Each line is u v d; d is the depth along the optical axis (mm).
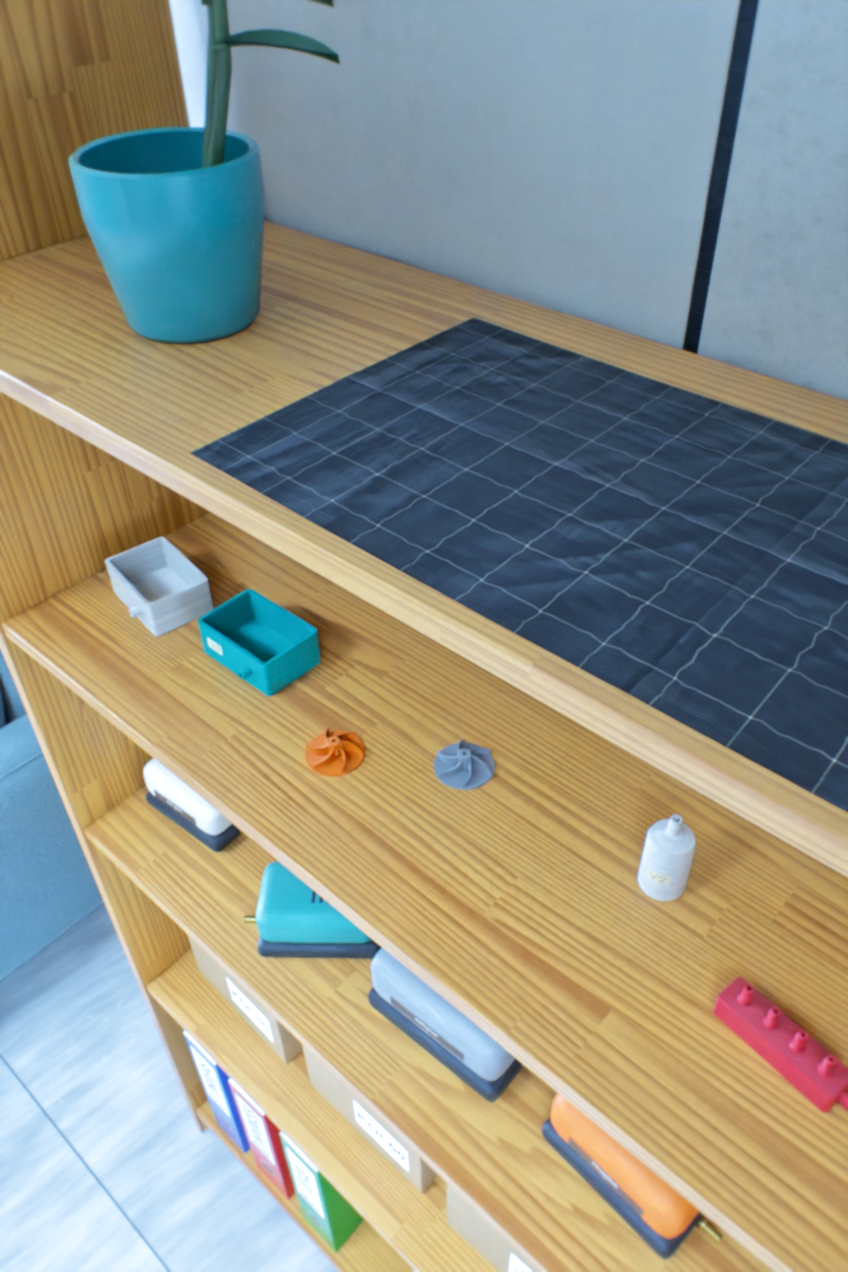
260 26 769
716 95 559
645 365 620
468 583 447
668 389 592
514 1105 892
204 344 657
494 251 722
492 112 665
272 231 832
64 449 908
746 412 568
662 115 586
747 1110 575
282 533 489
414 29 674
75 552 968
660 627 420
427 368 620
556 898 689
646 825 737
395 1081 911
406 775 779
